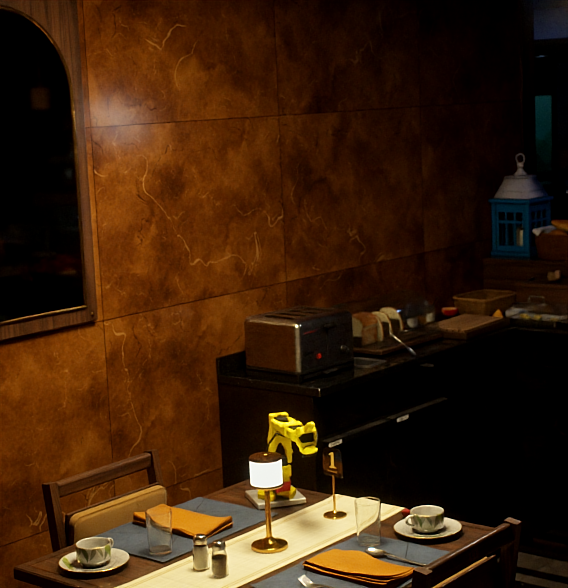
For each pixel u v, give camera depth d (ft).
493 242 19.254
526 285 17.893
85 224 13.287
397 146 17.459
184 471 14.708
